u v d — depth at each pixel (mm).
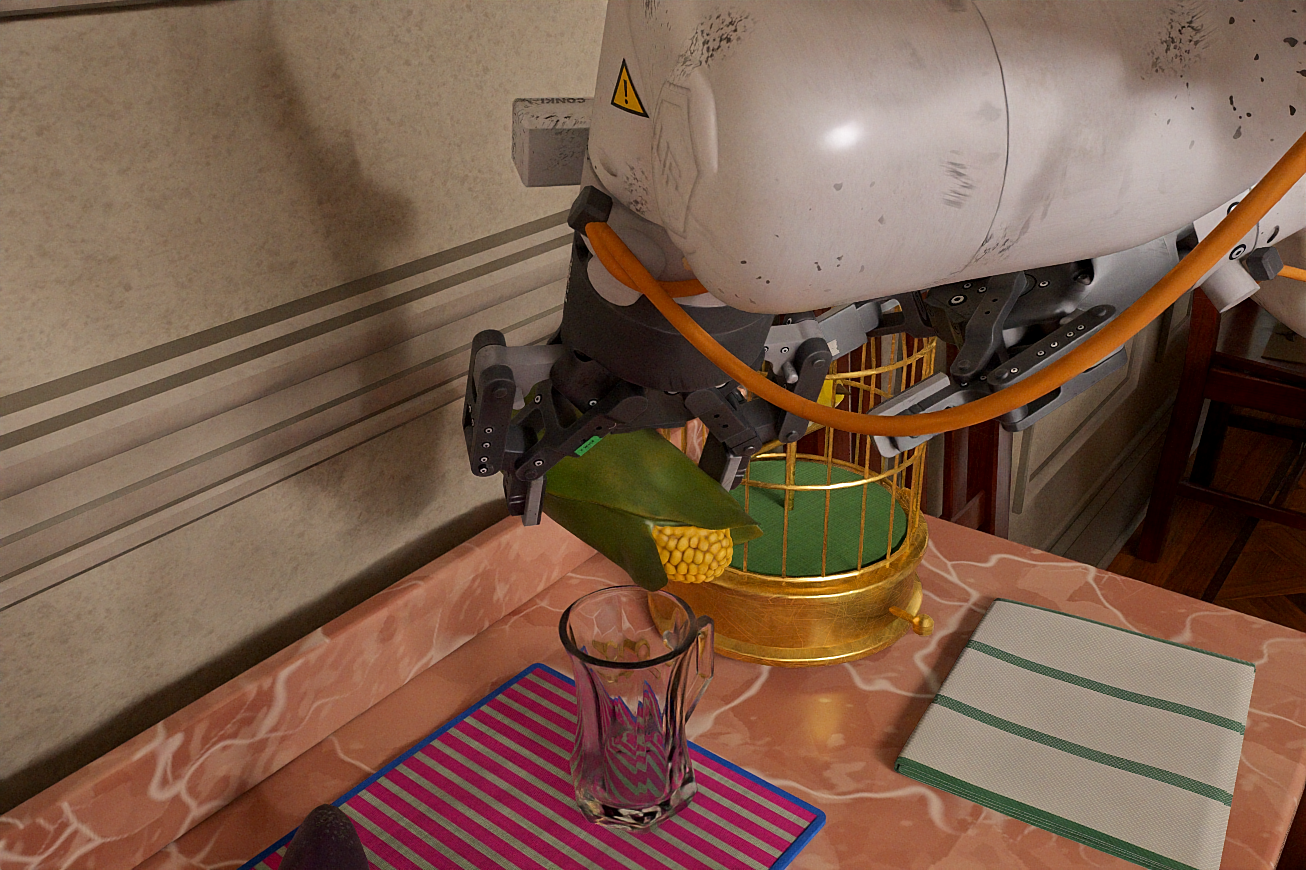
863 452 1088
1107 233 275
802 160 229
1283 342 2220
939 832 572
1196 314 2138
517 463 460
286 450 637
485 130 709
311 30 595
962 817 581
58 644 570
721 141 237
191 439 580
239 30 563
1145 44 254
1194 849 552
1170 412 2552
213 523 624
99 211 530
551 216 775
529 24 716
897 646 708
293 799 599
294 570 677
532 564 747
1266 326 2306
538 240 750
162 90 540
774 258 239
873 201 236
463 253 708
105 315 545
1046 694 656
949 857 558
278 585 671
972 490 1358
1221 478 2691
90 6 490
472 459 447
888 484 755
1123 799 580
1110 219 270
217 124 566
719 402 443
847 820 580
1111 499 2285
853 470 783
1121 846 553
